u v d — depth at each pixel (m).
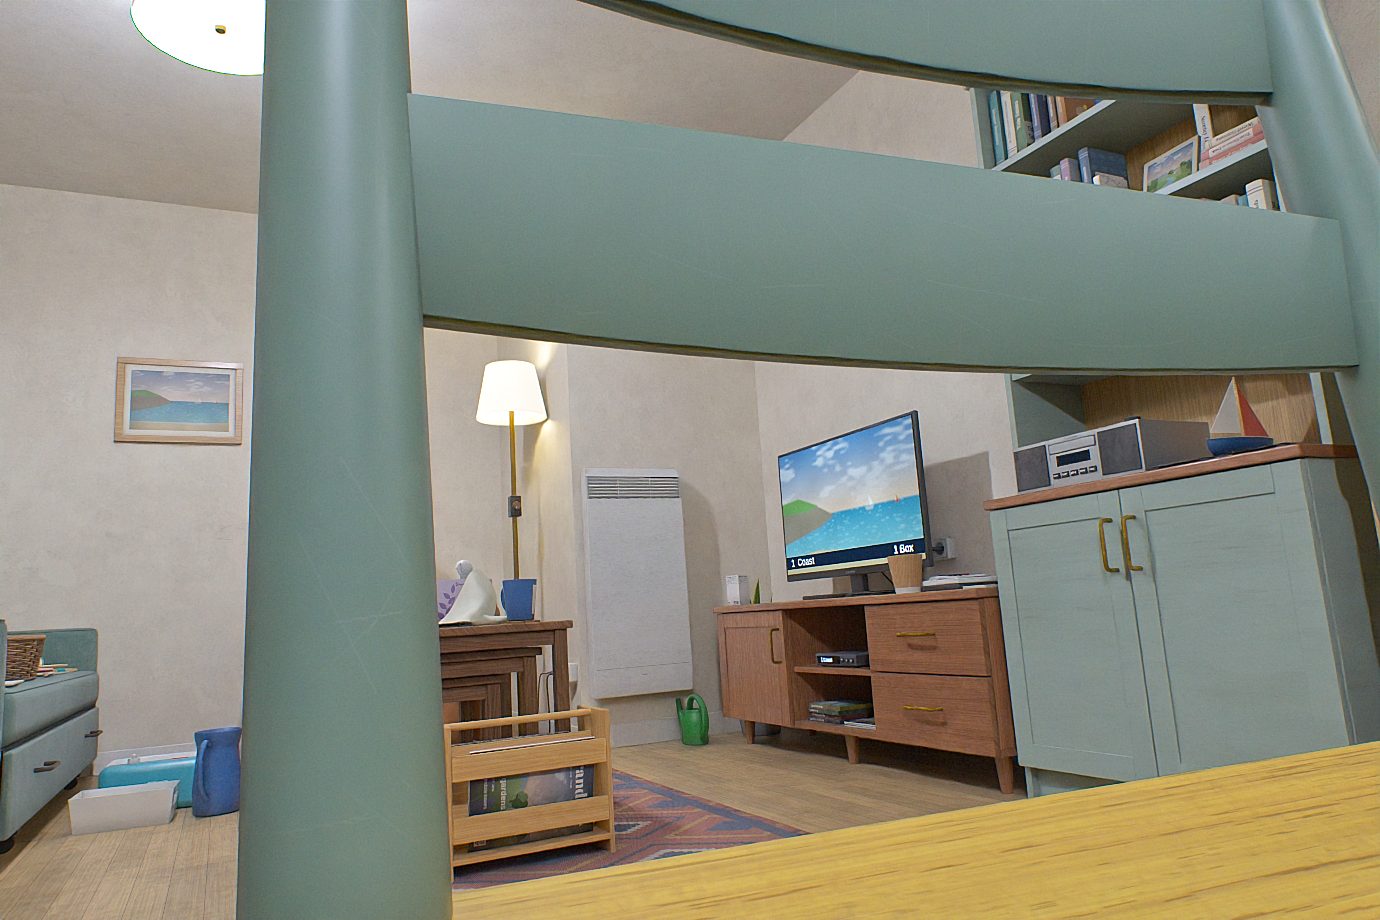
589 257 0.239
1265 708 1.780
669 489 3.919
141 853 2.343
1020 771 2.684
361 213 0.196
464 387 4.833
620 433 3.965
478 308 0.220
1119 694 2.070
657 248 0.250
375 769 0.165
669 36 3.347
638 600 3.767
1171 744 1.950
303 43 0.205
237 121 3.718
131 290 4.238
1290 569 1.739
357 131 0.202
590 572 3.700
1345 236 0.333
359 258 0.193
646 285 0.246
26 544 3.896
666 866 0.203
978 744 2.391
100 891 2.000
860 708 3.068
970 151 3.084
